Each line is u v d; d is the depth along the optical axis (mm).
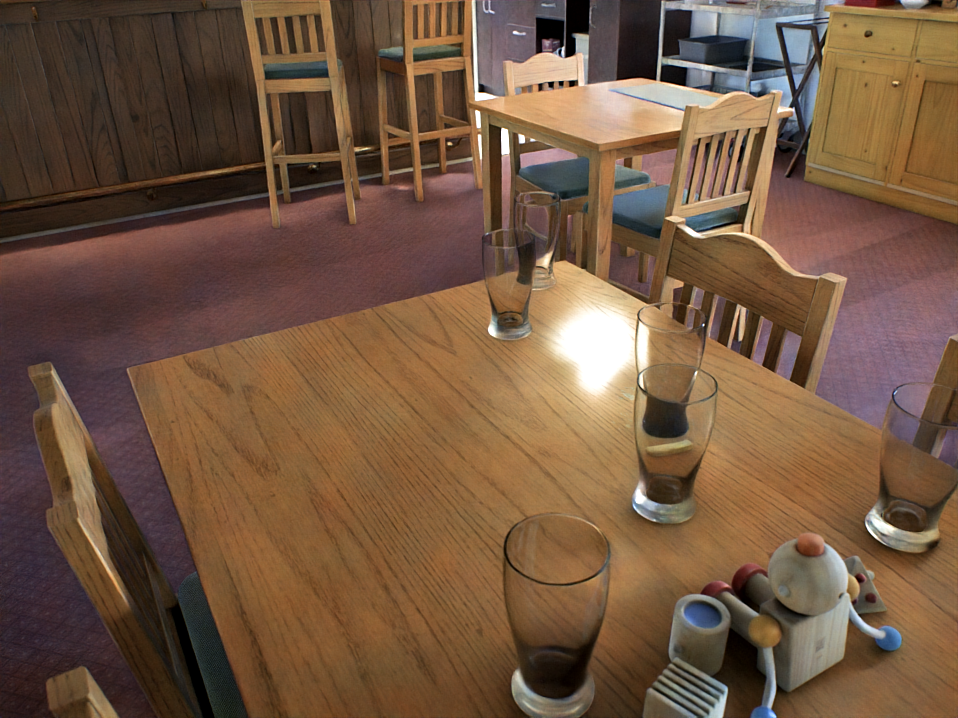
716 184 2494
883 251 3509
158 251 3803
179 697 881
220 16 4135
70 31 3845
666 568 801
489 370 1168
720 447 980
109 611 795
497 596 775
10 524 2057
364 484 938
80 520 744
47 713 1550
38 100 3895
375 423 1052
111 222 4212
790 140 4926
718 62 4943
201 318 3124
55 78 3893
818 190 4309
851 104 4093
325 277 3453
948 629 722
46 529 2034
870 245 3577
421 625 746
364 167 4830
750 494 899
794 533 840
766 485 912
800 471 933
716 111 2322
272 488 936
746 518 863
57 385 1000
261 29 4255
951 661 691
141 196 4283
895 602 752
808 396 1077
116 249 3847
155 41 4038
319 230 3994
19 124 3897
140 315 3167
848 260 3432
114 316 3167
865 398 2457
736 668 692
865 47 3938
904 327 2865
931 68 3682
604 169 2419
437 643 726
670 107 2747
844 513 865
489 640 727
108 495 1097
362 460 980
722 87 5294
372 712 664
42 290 3427
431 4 3996
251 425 1058
